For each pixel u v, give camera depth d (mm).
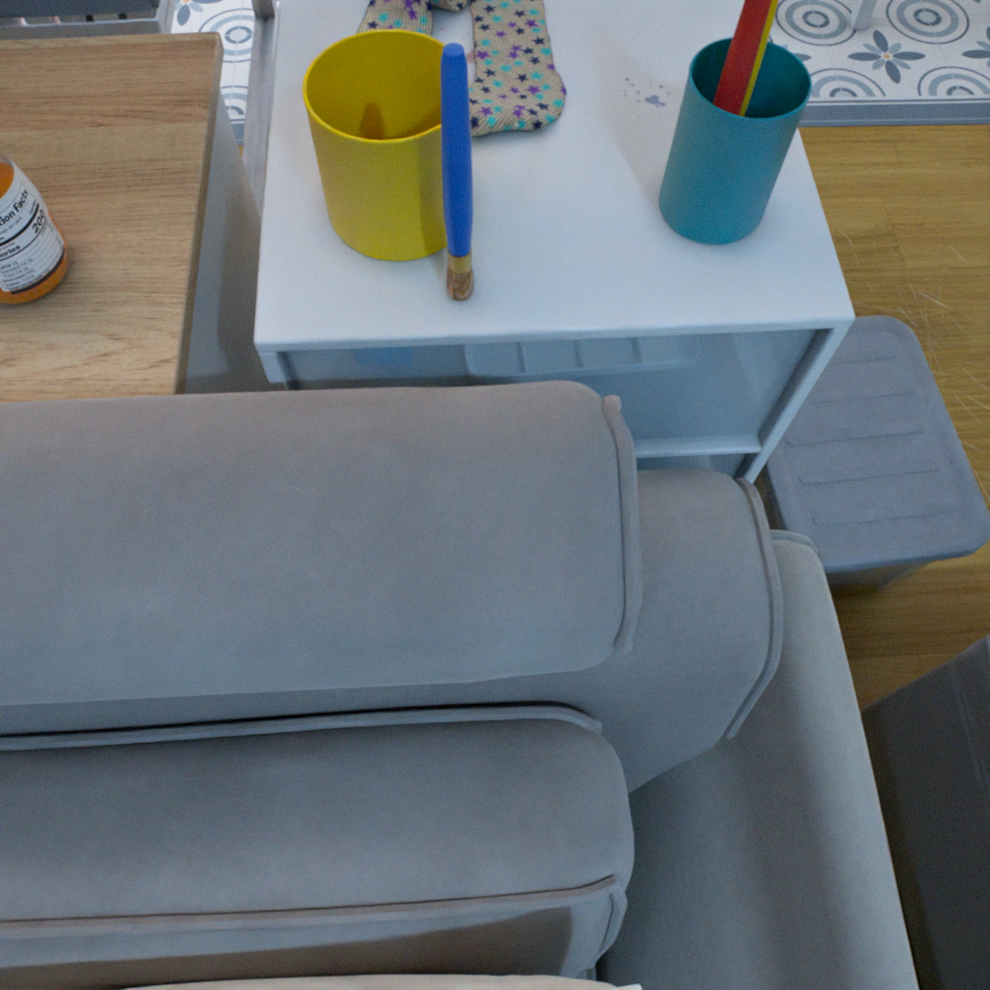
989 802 964
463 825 527
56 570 450
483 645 467
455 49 412
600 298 572
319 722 580
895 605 1407
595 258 587
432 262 584
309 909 515
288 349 563
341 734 570
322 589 454
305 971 520
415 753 554
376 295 572
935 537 1192
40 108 761
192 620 456
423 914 510
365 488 453
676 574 583
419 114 589
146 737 577
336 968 521
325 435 459
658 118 645
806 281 579
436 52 539
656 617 577
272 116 644
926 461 1241
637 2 704
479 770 547
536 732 568
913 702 1116
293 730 580
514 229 597
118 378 638
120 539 451
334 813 531
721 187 546
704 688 603
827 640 762
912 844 1125
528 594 461
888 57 1984
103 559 451
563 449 459
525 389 485
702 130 520
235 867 516
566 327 562
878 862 686
